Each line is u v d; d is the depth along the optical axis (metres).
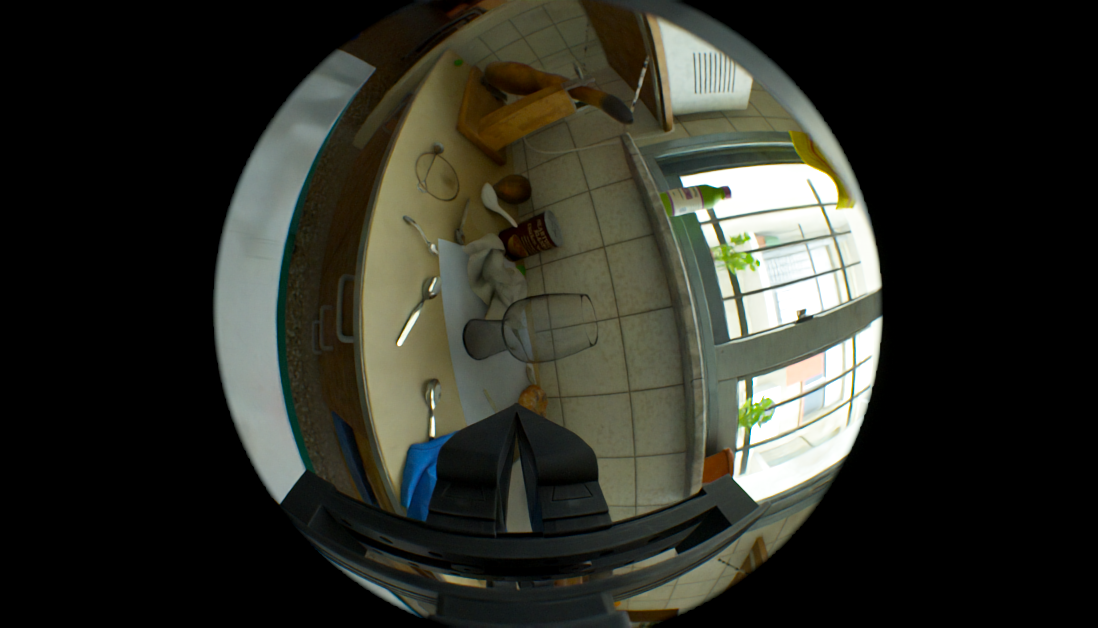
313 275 0.604
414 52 0.966
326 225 0.660
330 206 0.670
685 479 0.301
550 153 0.493
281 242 0.098
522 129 0.391
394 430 0.180
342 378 0.318
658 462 0.356
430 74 0.272
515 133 0.399
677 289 0.298
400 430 0.186
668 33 0.138
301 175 0.106
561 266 0.492
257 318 0.074
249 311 0.065
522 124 0.377
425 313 0.259
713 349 0.332
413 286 0.248
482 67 0.591
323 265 0.556
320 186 0.598
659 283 0.399
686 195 0.312
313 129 0.100
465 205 0.364
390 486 0.148
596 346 0.443
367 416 0.165
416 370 0.229
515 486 0.295
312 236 0.594
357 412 0.272
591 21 0.278
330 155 0.610
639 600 0.241
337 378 0.343
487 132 0.380
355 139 0.707
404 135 0.237
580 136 0.501
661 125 0.386
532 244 0.420
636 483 0.367
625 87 0.448
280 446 0.063
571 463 0.058
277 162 0.071
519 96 0.637
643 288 0.412
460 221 0.347
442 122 0.317
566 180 0.506
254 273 0.071
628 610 0.230
